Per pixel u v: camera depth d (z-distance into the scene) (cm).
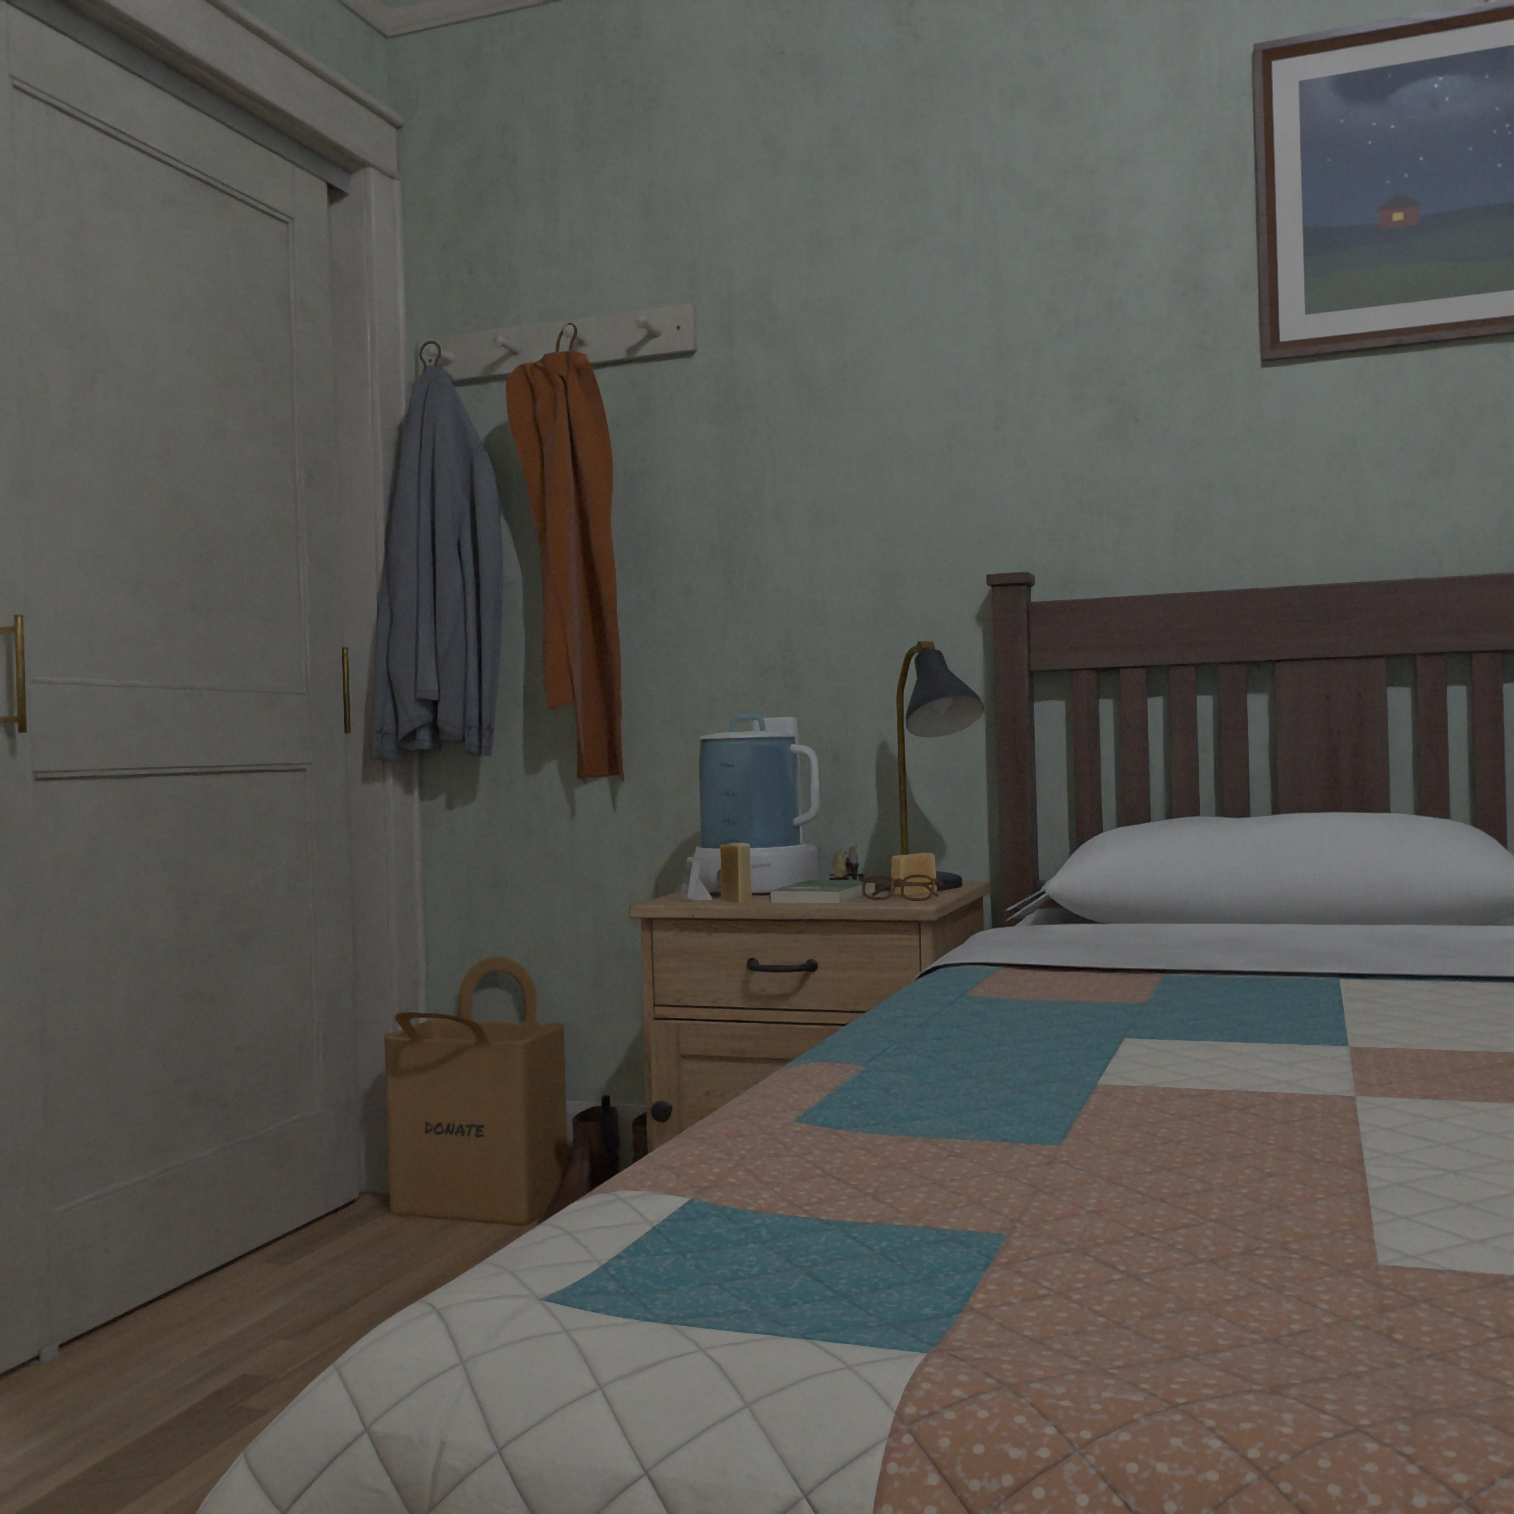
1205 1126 105.4
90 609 234.2
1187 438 255.7
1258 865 202.5
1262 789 252.5
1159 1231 83.4
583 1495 60.6
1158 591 257.7
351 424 300.2
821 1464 59.0
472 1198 280.3
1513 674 239.4
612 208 291.2
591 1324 69.6
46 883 224.6
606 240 291.7
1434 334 240.8
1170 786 257.5
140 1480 182.6
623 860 292.6
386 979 299.5
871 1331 69.4
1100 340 260.3
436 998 307.3
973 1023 146.2
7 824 216.8
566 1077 297.5
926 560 271.3
